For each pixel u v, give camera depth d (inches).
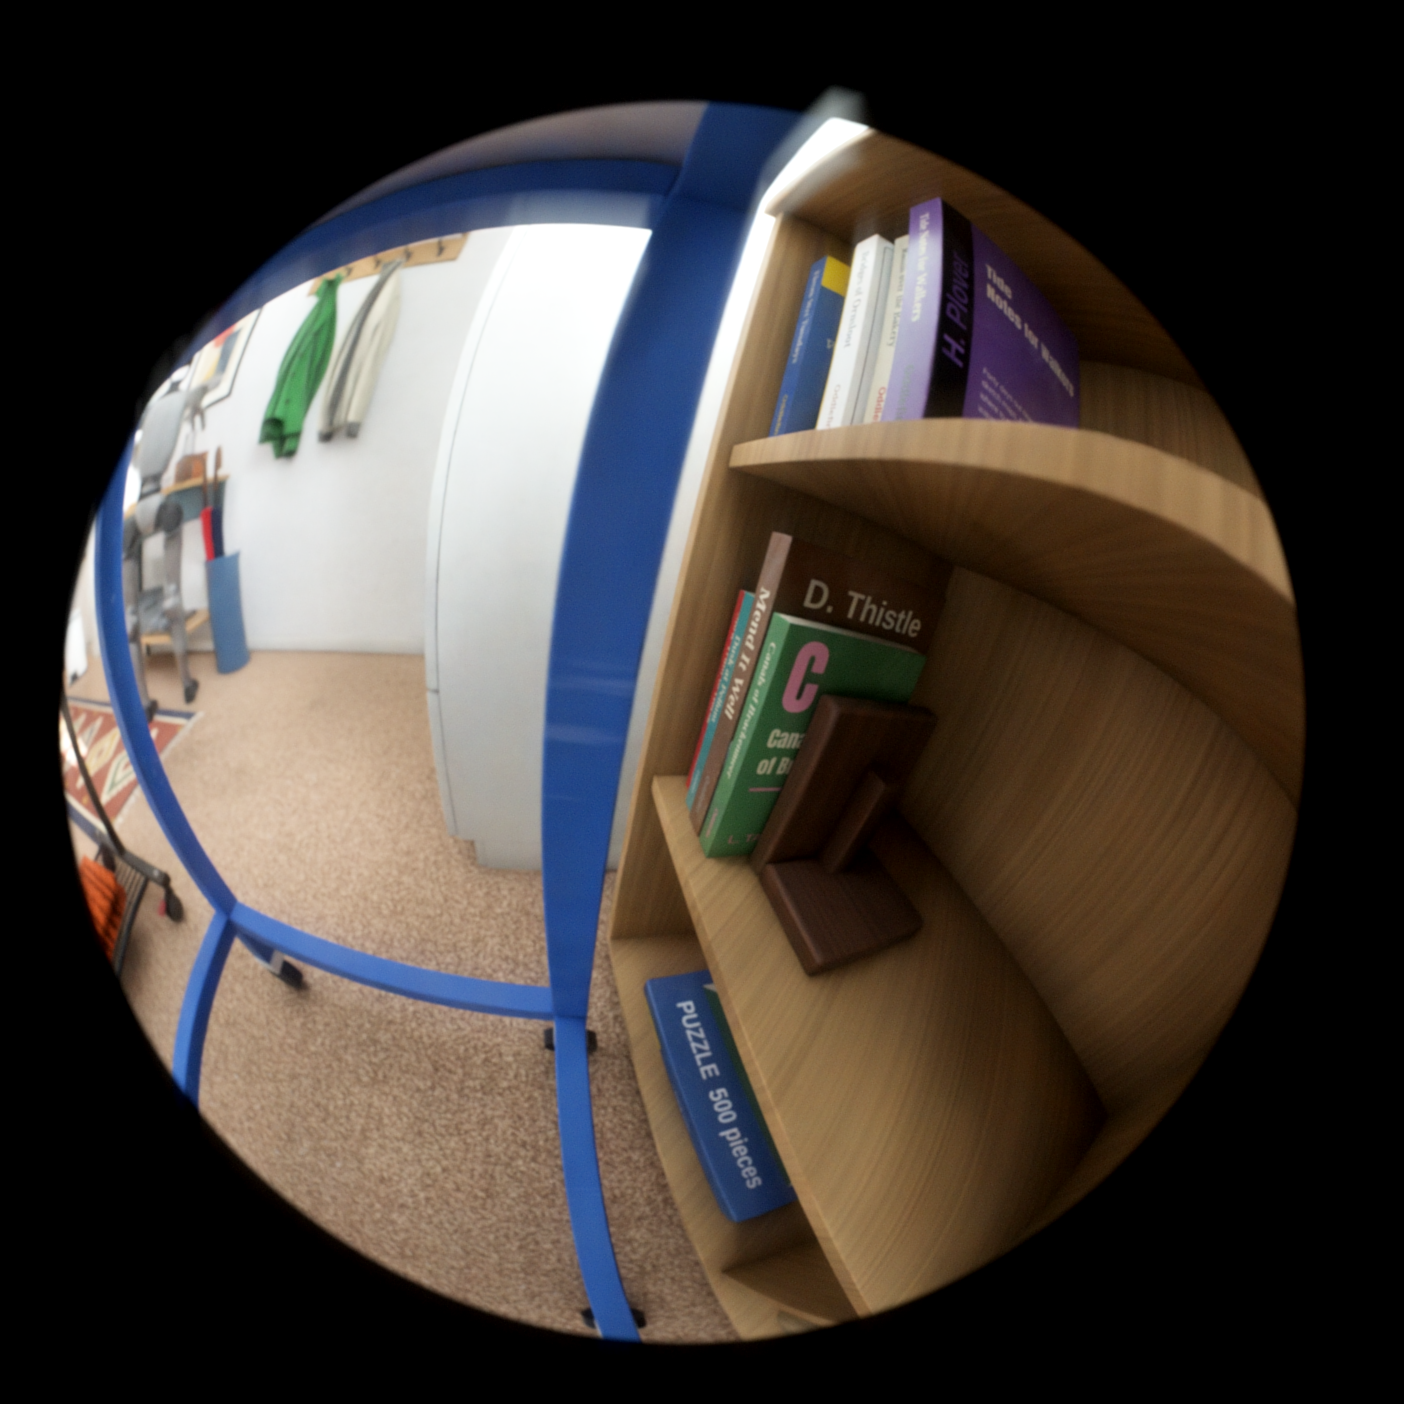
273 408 18.67
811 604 9.21
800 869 10.91
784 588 8.82
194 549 24.32
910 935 9.70
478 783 21.77
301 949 9.18
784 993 8.10
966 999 7.86
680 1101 12.01
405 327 24.58
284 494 30.50
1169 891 4.16
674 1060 13.25
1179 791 4.56
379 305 17.83
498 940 20.92
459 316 26.83
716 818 11.28
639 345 3.29
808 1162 4.16
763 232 8.56
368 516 38.59
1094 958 6.10
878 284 4.39
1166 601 2.26
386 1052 11.78
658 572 4.93
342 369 21.72
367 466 34.73
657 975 19.09
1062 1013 6.35
